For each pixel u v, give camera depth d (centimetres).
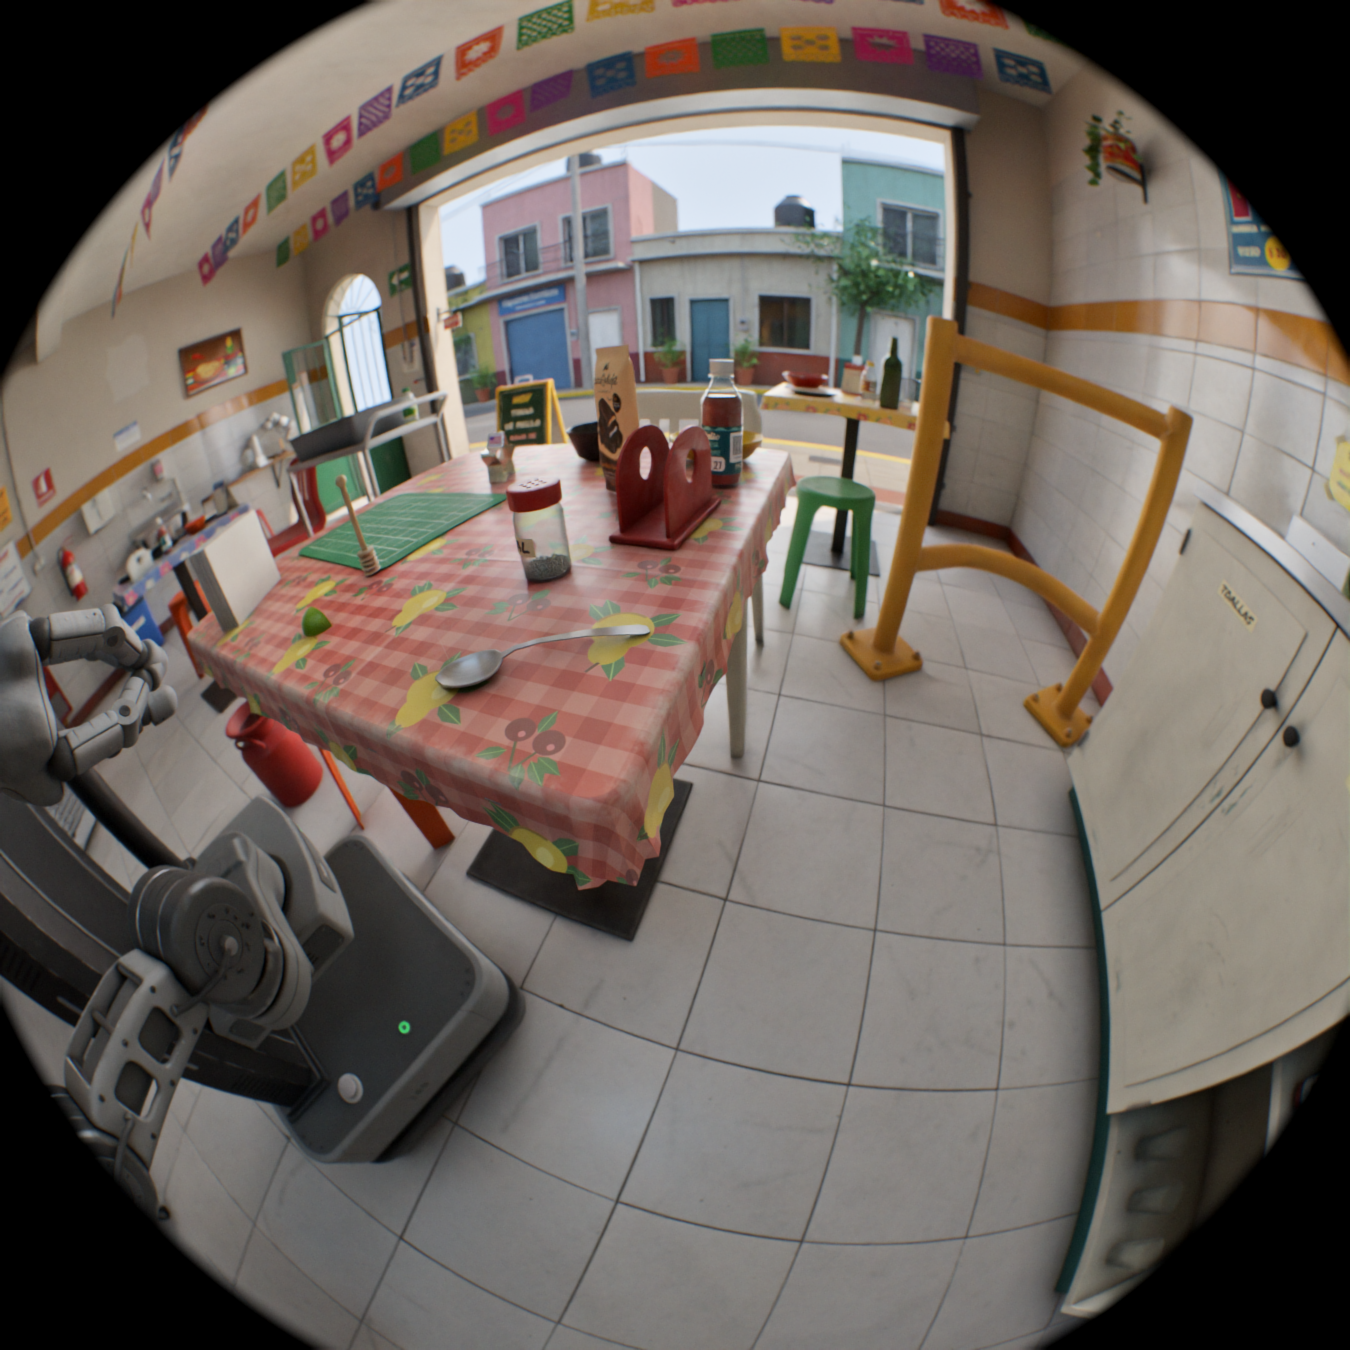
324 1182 32.3
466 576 37.4
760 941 81.7
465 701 25.1
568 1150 50.4
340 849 68.9
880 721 125.0
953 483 225.8
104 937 14.5
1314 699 17.0
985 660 144.7
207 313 139.4
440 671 26.2
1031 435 185.9
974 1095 50.4
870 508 142.9
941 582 187.7
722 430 46.5
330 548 48.7
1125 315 74.2
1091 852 73.9
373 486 127.6
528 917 86.1
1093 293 89.1
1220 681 40.4
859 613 163.5
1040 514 183.4
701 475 42.1
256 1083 25.8
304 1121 30.3
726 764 116.3
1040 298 130.9
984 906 80.4
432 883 90.6
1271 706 26.1
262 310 190.9
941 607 171.3
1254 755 29.9
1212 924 29.9
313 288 220.5
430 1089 45.2
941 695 131.9
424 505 56.3
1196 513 44.9
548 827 21.7
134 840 27.5
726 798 108.5
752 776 113.1
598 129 125.2
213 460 215.6
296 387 269.2
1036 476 185.2
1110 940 56.2
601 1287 28.3
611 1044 66.8
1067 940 69.0
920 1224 32.5
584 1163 48.7
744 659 101.1
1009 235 113.6
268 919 29.9
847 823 101.1
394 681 26.8
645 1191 44.9
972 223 118.8
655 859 96.0
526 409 273.0
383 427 132.5
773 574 190.8
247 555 37.0
